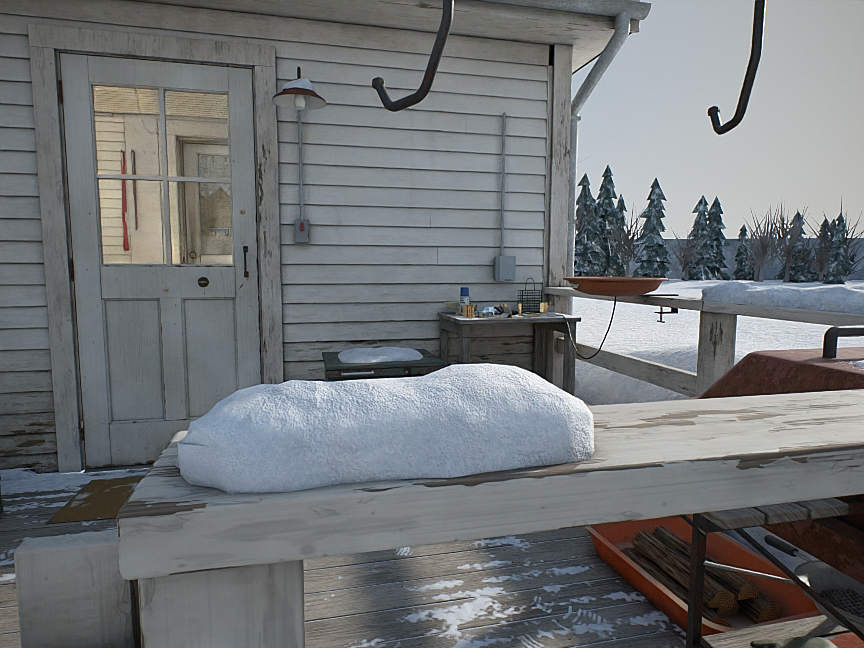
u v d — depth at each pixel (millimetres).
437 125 3055
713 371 1985
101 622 357
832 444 376
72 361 2726
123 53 2642
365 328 3080
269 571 316
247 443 295
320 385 333
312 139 2907
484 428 327
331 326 3036
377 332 3095
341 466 305
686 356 2774
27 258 2656
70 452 2765
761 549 798
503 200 3155
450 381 354
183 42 2697
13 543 2071
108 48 2625
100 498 2448
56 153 2619
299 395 322
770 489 362
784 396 514
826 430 407
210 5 2697
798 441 381
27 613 346
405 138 3023
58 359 2710
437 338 3190
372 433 314
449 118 3071
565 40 3098
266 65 2796
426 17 2818
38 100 2580
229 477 292
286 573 318
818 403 488
